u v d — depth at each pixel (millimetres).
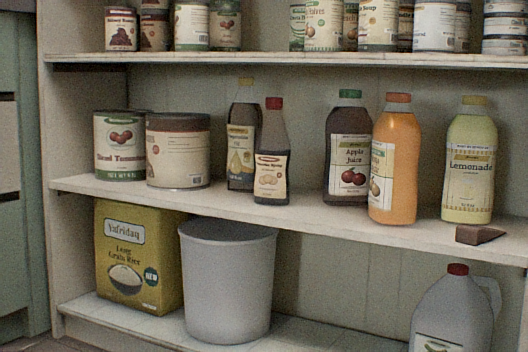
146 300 1459
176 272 1478
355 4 1172
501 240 995
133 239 1447
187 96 1570
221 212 1185
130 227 1448
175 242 1462
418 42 994
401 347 1312
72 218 1522
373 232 1034
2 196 1394
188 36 1219
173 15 1555
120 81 1628
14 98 1396
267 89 1446
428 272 1311
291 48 1254
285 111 1431
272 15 1409
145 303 1463
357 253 1391
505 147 1189
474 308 1069
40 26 1370
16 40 1380
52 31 1397
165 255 1434
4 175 1373
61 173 1473
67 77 1456
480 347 1070
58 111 1443
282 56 1065
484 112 1200
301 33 1232
